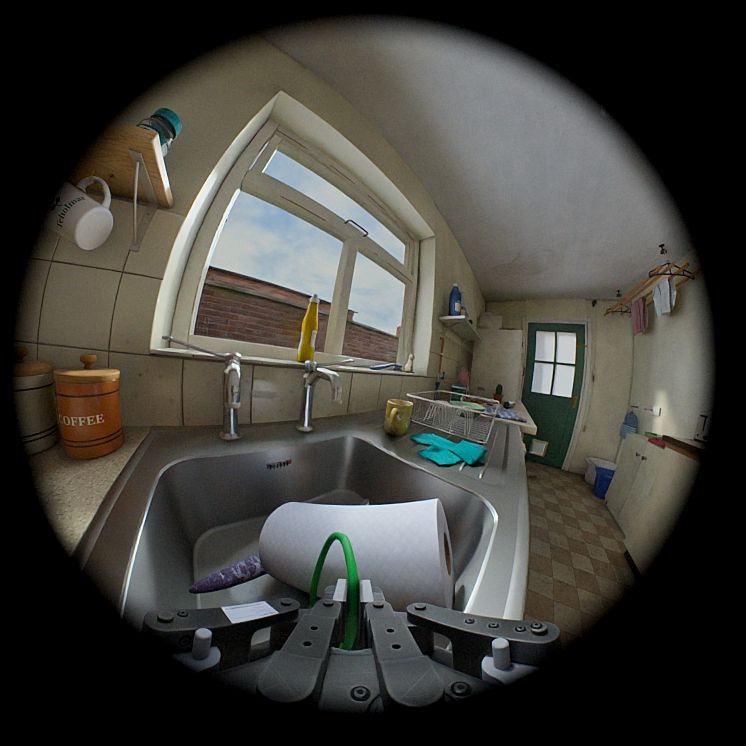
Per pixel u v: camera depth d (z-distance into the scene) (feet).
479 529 0.579
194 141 0.476
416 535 0.359
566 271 3.520
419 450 1.267
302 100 0.821
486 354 4.566
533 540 1.961
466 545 0.593
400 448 1.243
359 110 1.303
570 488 3.191
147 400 0.668
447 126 1.346
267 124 0.965
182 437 0.750
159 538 0.264
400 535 0.377
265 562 0.423
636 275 1.838
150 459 0.476
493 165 1.752
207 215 0.978
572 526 1.876
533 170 1.477
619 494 1.572
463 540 0.630
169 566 0.232
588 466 3.351
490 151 1.518
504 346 4.180
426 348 3.192
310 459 1.161
